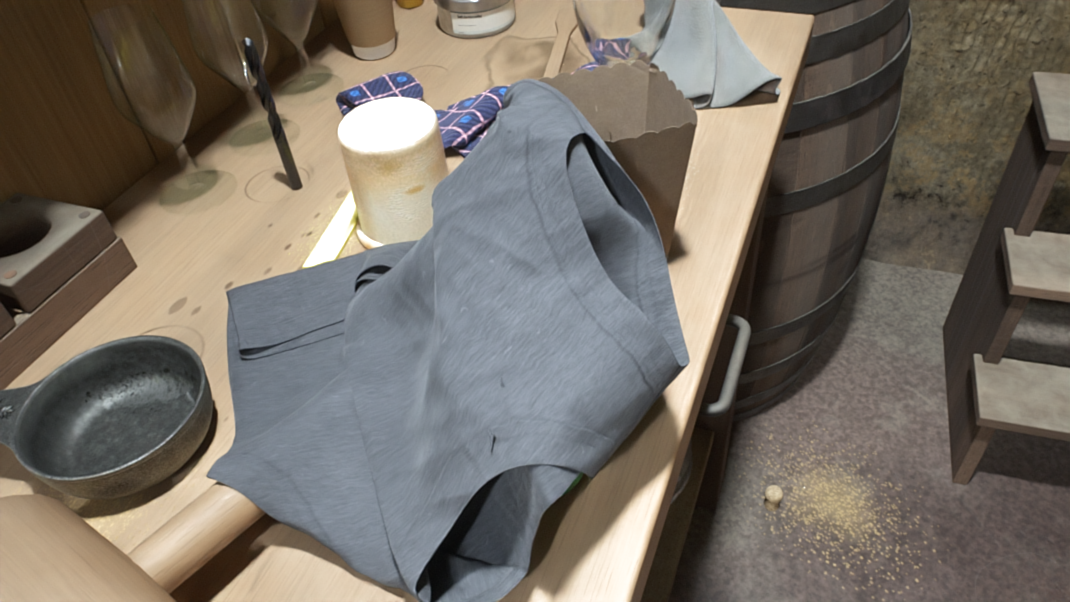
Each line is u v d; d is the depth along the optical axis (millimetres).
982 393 1313
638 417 390
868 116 1114
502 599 401
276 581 417
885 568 1322
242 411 493
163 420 499
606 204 399
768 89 714
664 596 1079
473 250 381
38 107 605
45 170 621
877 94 1094
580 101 554
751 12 856
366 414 442
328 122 753
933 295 1766
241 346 524
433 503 380
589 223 397
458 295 378
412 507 390
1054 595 1270
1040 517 1367
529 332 366
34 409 474
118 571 354
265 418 488
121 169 688
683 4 755
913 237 1795
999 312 1312
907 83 1570
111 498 451
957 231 1748
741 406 1491
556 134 381
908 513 1390
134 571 362
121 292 595
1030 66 1470
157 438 488
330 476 424
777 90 730
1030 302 1730
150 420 499
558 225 379
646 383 381
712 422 1254
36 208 582
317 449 427
